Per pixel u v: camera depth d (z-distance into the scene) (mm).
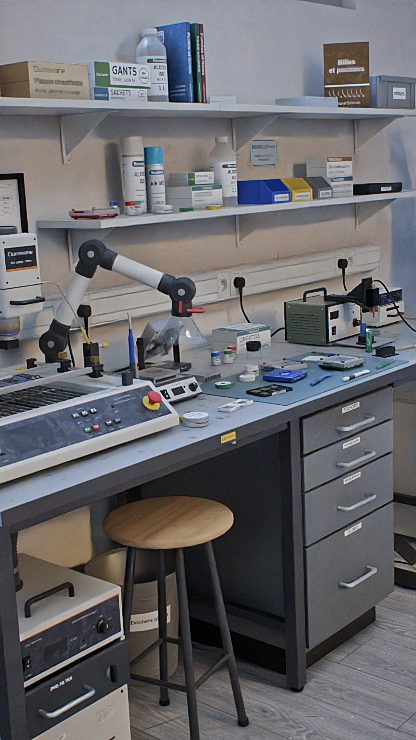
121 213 2924
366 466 2744
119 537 2203
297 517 2511
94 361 2269
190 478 2784
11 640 1829
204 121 3163
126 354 2997
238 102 3283
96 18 2776
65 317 2531
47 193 2703
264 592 2678
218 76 3193
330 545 2641
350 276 3911
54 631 2010
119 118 2880
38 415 2002
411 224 4239
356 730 2421
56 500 1826
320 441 2554
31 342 2712
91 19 2762
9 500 1789
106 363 2937
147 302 2974
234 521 2702
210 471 2727
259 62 3346
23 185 2623
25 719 1875
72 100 2404
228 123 3254
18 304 2048
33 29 2613
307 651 2646
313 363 2884
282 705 2549
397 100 3623
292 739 2396
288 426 2452
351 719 2470
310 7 3535
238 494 2674
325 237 3751
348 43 3439
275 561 2631
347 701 2553
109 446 2058
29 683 1973
